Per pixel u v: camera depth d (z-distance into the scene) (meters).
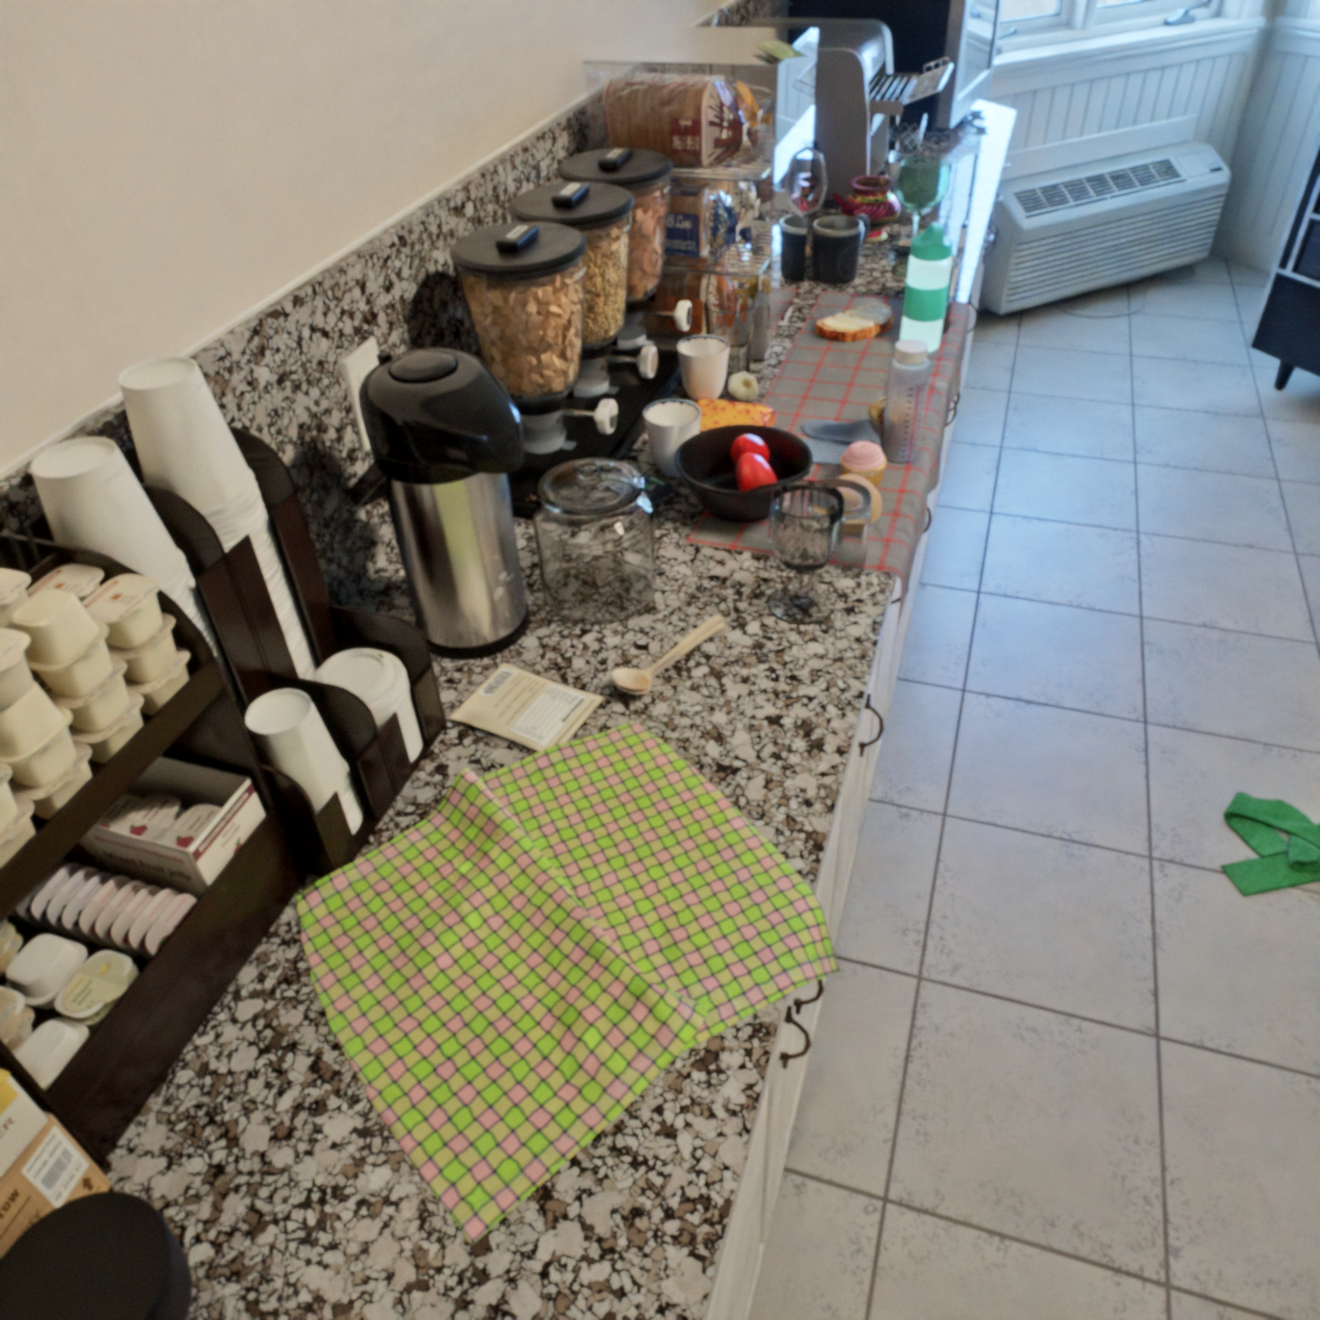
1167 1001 1.817
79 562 0.752
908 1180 1.603
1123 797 2.177
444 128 1.328
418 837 0.979
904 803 2.187
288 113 1.049
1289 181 4.139
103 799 0.696
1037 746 2.299
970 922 1.956
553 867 0.937
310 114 1.081
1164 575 2.761
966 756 2.284
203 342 0.988
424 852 0.965
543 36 1.541
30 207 0.795
